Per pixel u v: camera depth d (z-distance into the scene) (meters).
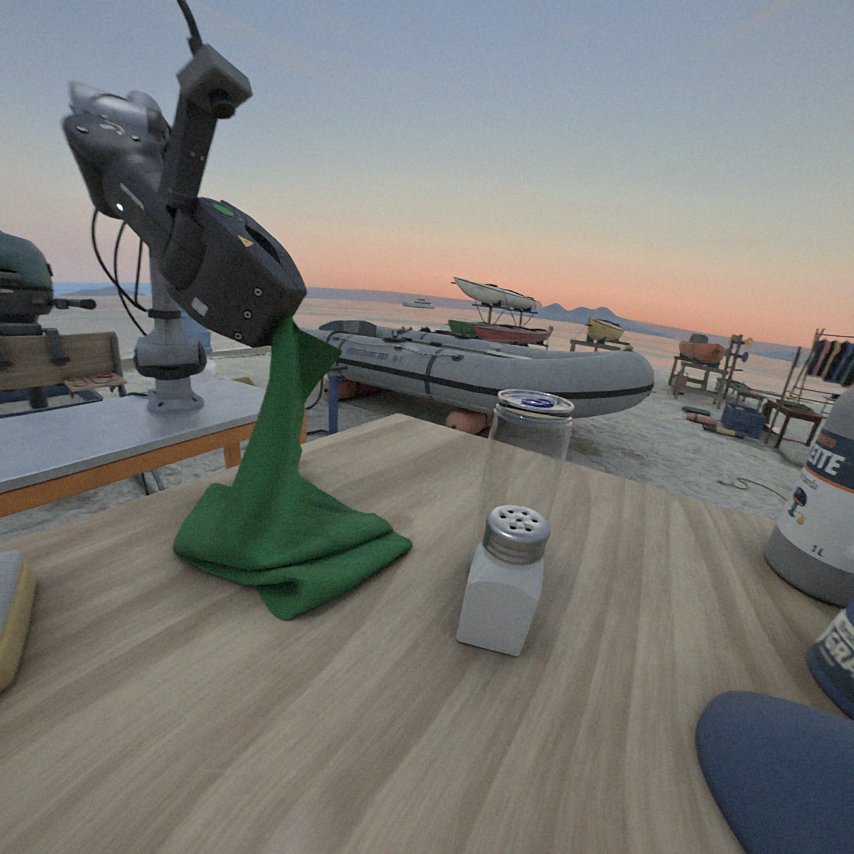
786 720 0.140
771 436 3.757
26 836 0.119
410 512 0.382
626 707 0.180
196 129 0.218
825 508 0.257
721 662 0.206
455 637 0.232
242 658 0.197
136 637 0.194
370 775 0.143
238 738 0.151
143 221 0.251
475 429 2.697
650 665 0.208
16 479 0.337
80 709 0.151
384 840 0.120
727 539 0.356
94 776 0.130
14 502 0.340
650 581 0.292
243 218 0.277
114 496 1.541
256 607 0.238
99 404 0.602
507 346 3.595
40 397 1.385
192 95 0.200
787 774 0.128
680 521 0.393
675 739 0.160
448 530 0.356
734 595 0.269
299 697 0.179
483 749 0.159
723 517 0.404
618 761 0.151
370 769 0.146
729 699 0.167
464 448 0.570
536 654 0.220
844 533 0.244
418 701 0.185
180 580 0.249
